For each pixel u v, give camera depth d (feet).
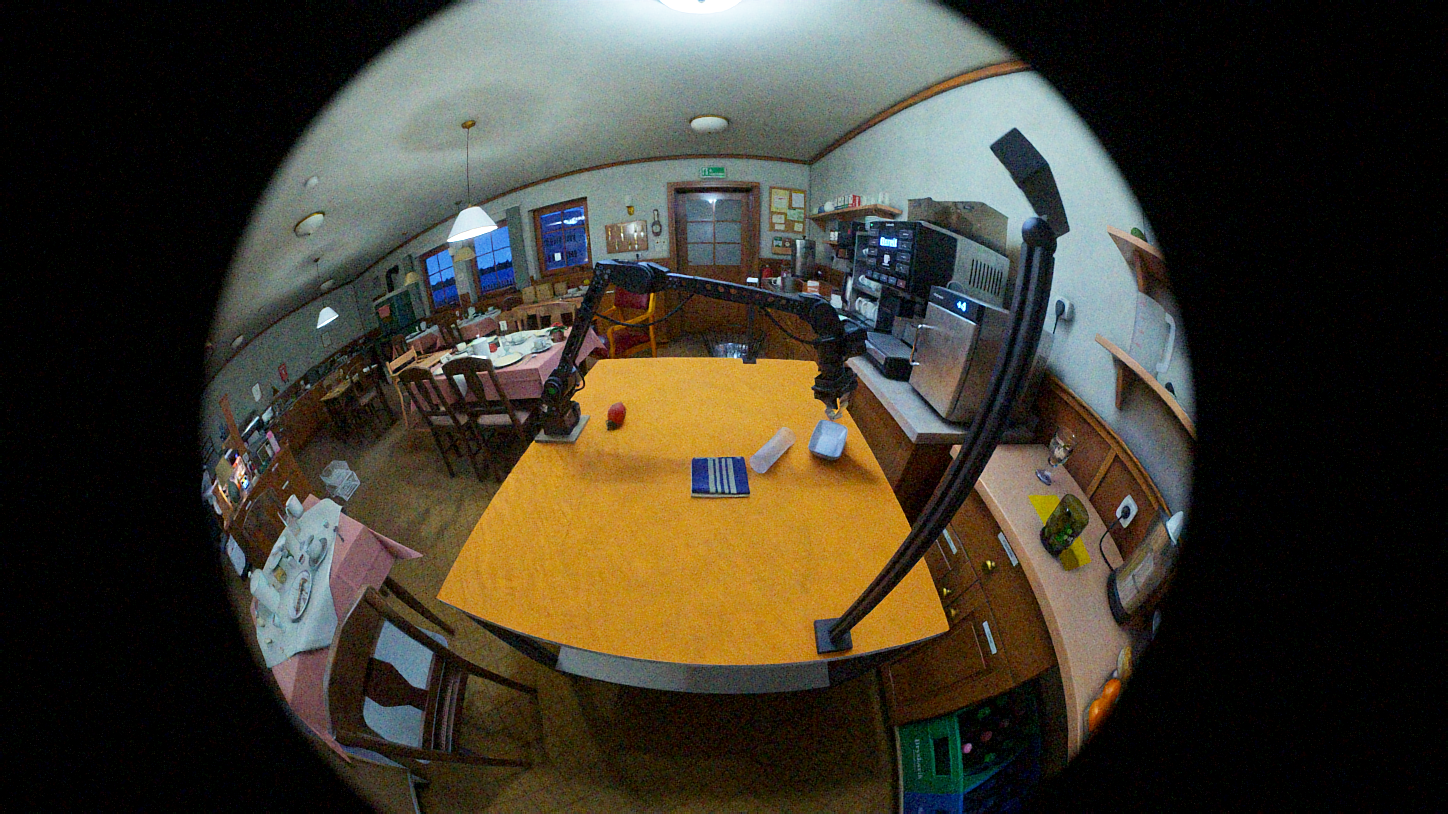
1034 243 0.241
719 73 2.857
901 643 1.179
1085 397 1.282
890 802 1.049
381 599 1.049
